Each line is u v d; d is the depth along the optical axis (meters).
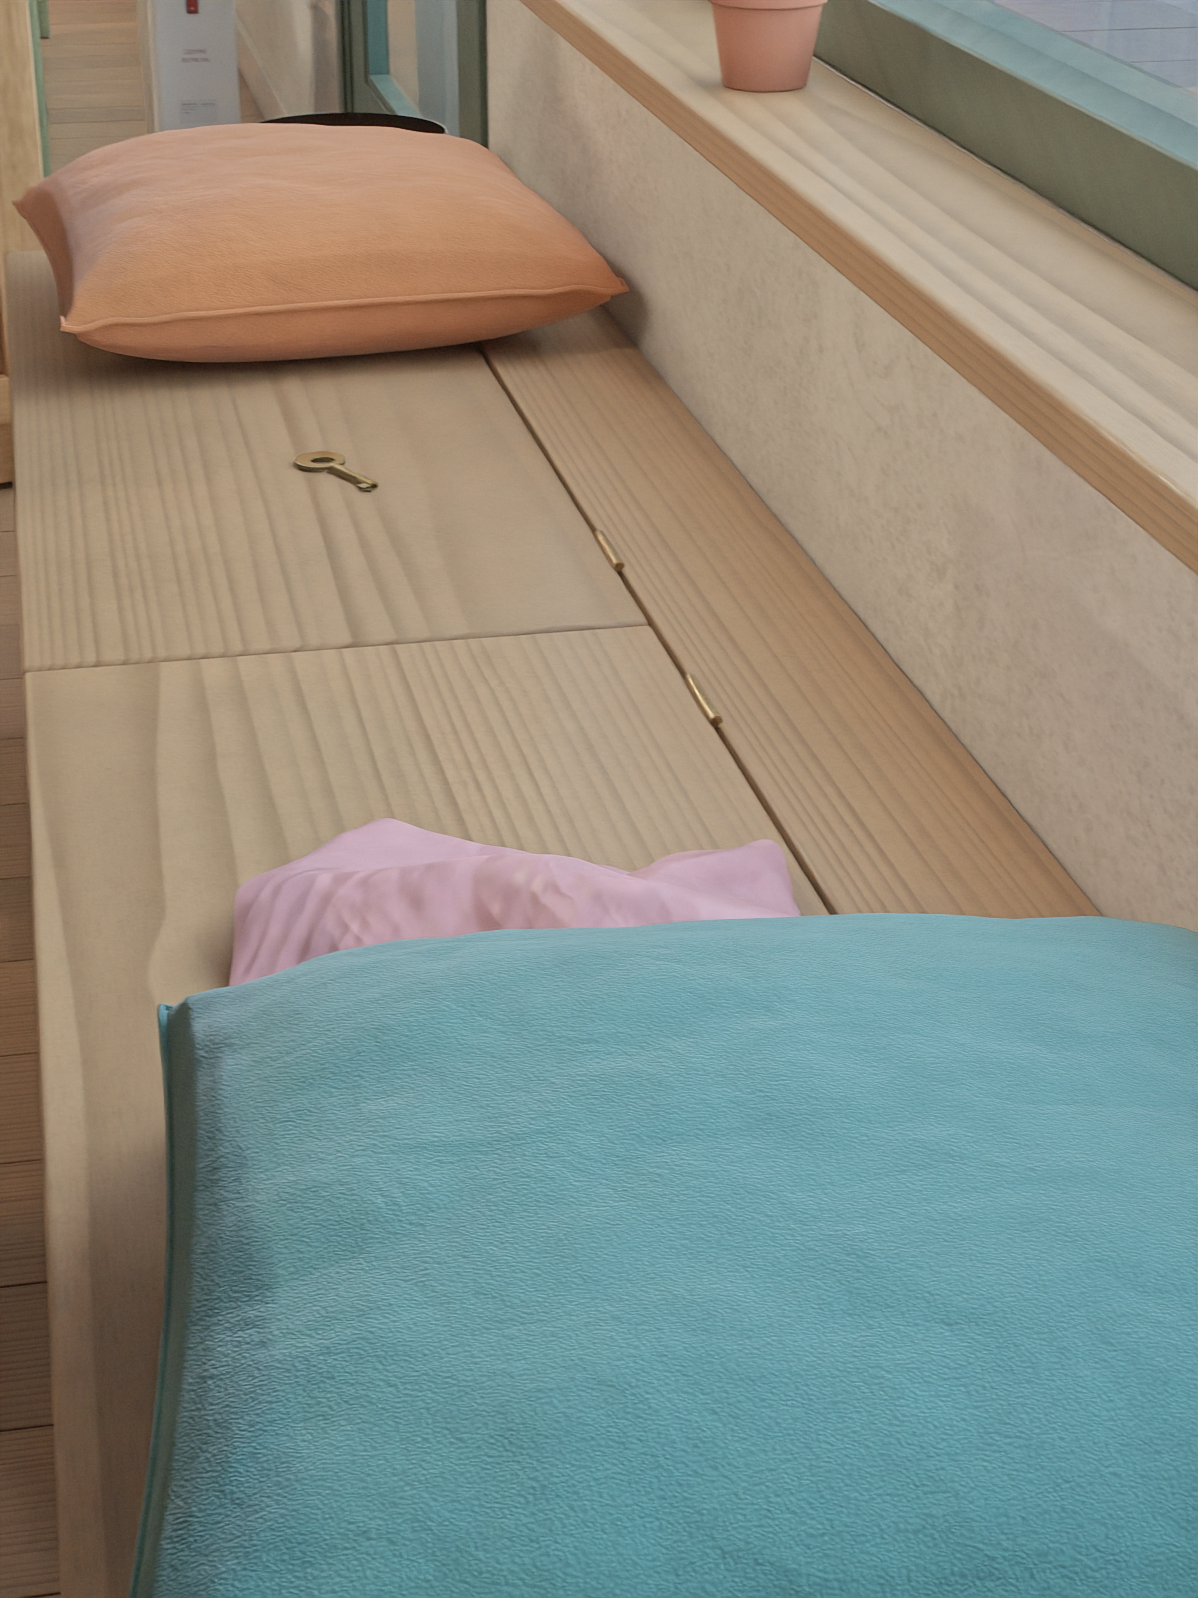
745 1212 0.786
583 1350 0.736
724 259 1.833
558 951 0.926
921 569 1.470
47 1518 1.500
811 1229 0.780
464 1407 0.724
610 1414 0.717
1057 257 1.421
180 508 1.764
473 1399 0.726
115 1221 1.017
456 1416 0.722
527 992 0.898
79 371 2.054
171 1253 0.892
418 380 2.032
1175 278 1.385
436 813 1.342
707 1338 0.738
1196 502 1.063
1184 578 1.126
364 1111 0.851
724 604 1.605
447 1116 0.840
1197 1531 0.701
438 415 1.950
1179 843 1.155
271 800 1.356
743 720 1.447
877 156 1.653
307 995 0.934
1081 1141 0.819
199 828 1.326
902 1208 0.787
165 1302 0.868
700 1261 0.768
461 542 1.704
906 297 1.391
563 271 2.040
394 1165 0.820
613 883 1.095
